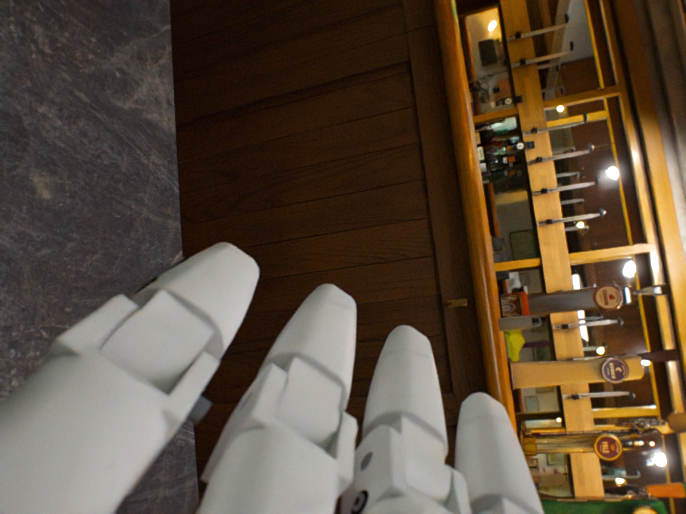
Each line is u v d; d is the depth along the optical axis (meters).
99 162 0.571
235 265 0.077
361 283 1.370
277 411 0.059
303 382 0.067
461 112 1.214
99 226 0.558
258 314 1.471
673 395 2.501
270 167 1.494
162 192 0.673
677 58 2.555
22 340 0.450
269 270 1.469
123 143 0.613
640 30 2.682
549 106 2.811
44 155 0.500
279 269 1.458
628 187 2.841
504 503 0.074
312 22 1.484
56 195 0.508
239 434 0.054
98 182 0.565
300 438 0.054
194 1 1.643
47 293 0.482
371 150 1.389
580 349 2.649
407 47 1.362
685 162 2.510
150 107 0.672
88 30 0.580
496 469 0.080
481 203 1.282
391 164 1.366
